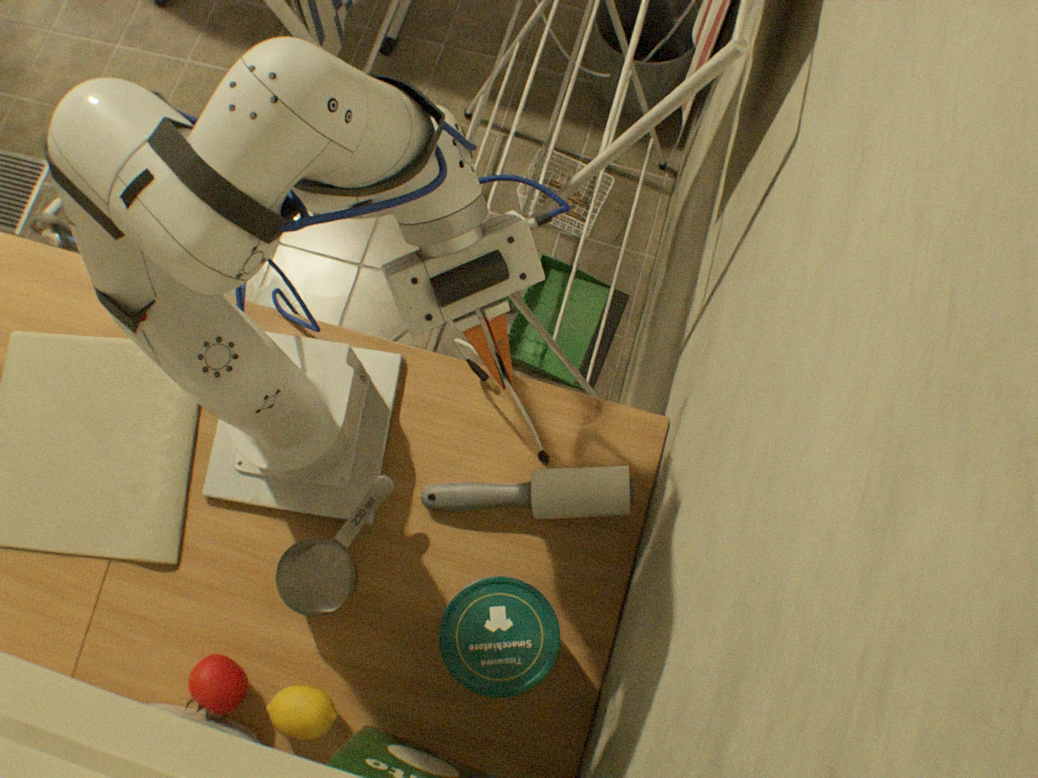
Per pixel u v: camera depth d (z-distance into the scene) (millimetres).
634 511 924
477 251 744
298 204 542
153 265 650
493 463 931
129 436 922
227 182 467
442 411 943
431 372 953
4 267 968
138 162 479
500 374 812
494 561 907
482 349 793
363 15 2092
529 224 764
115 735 269
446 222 704
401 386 948
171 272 494
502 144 2015
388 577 899
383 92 553
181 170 470
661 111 729
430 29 2087
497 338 794
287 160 475
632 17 1960
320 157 496
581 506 869
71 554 891
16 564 886
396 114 563
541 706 872
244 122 461
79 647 868
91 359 941
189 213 472
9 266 968
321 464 864
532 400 949
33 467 909
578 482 870
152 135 480
